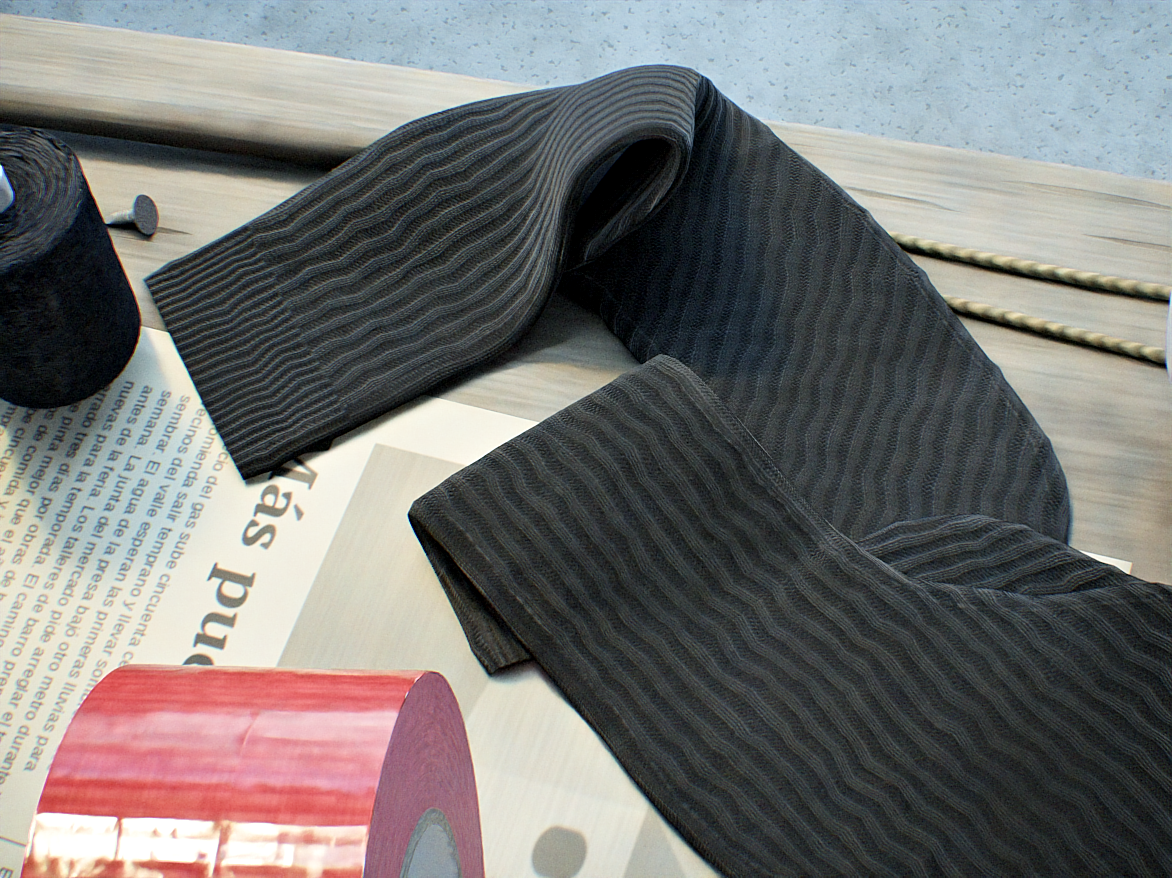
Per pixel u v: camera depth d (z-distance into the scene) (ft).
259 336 1.728
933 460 1.640
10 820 1.532
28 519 1.664
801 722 1.527
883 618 1.551
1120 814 1.456
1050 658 1.501
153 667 1.227
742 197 1.766
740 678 1.551
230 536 1.648
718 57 5.604
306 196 1.784
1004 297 1.732
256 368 1.712
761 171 1.780
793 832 1.488
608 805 1.522
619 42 5.646
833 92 5.527
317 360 1.714
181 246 1.796
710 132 1.791
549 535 1.584
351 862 1.065
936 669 1.525
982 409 1.662
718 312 1.715
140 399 1.717
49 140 1.606
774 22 5.658
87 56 1.913
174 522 1.657
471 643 1.585
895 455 1.644
